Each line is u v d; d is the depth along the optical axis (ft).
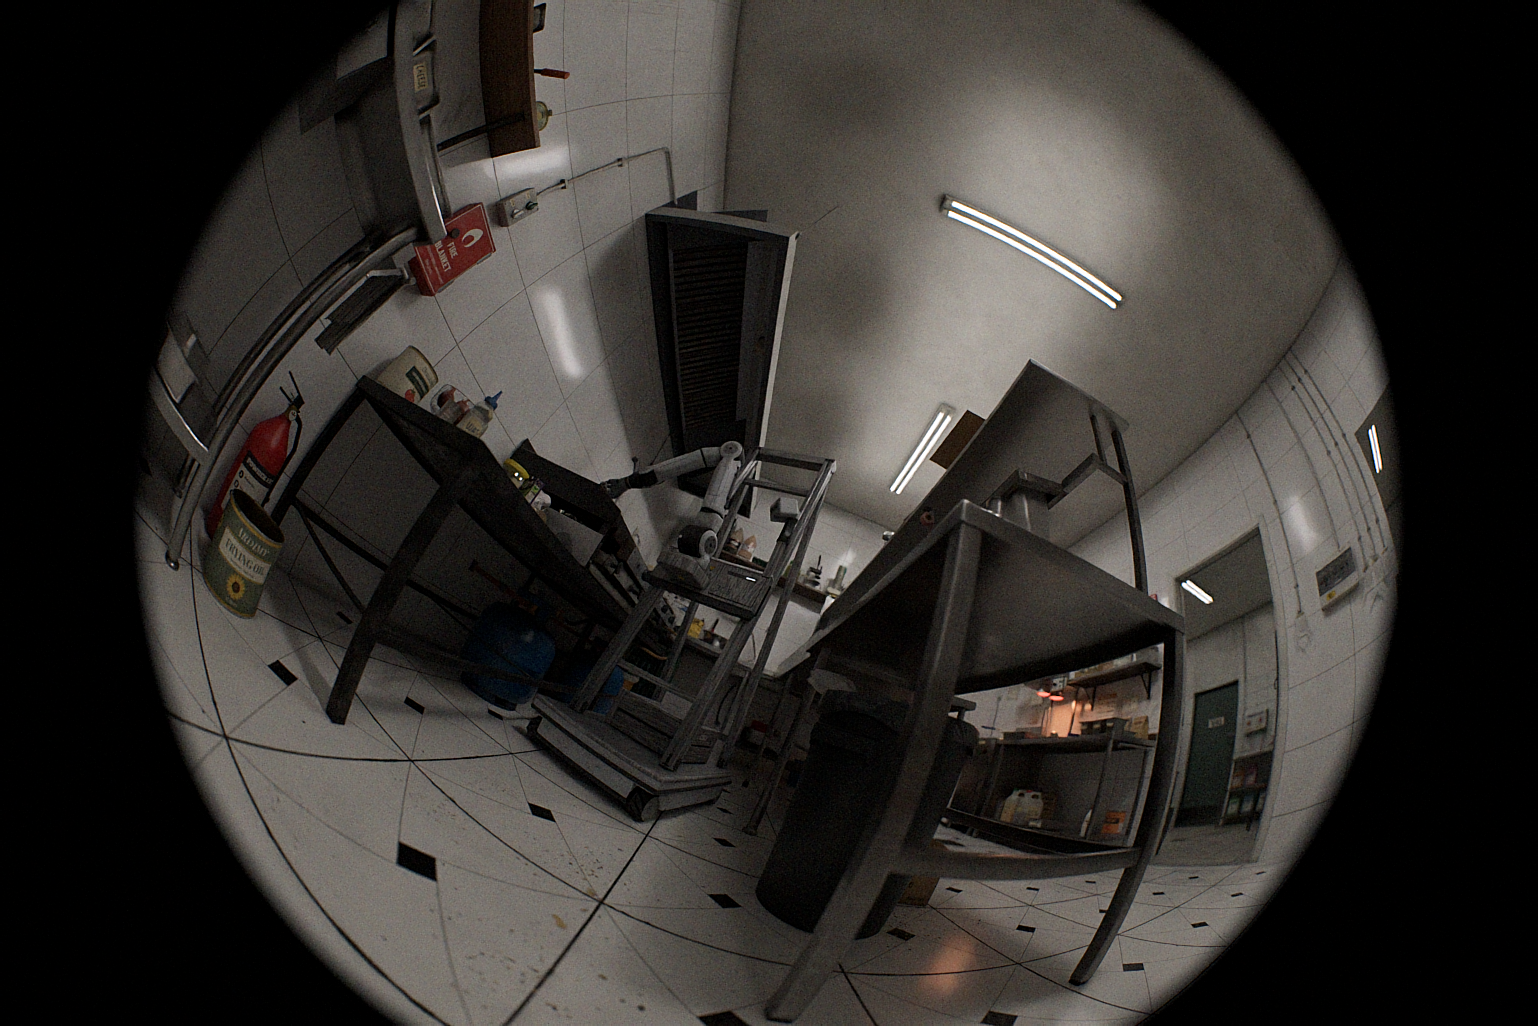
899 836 1.141
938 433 9.856
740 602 4.550
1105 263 4.498
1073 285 5.269
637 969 0.794
